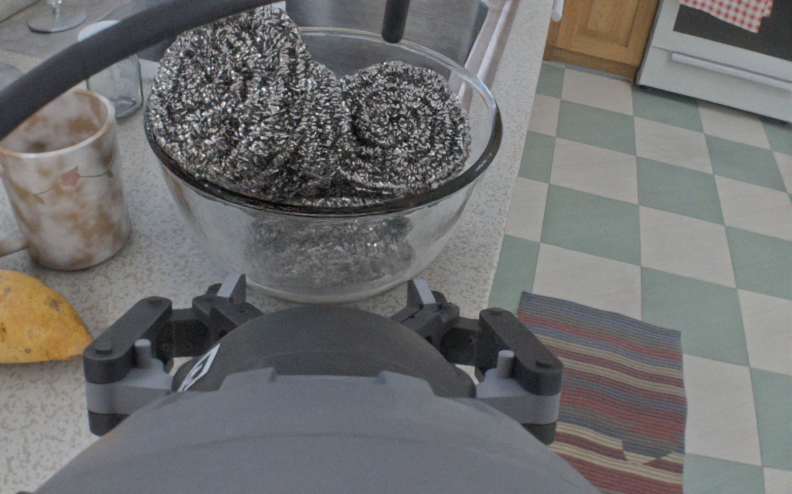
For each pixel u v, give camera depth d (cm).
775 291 177.6
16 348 31.8
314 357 11.7
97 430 16.4
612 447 131.9
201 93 31.1
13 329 31.6
